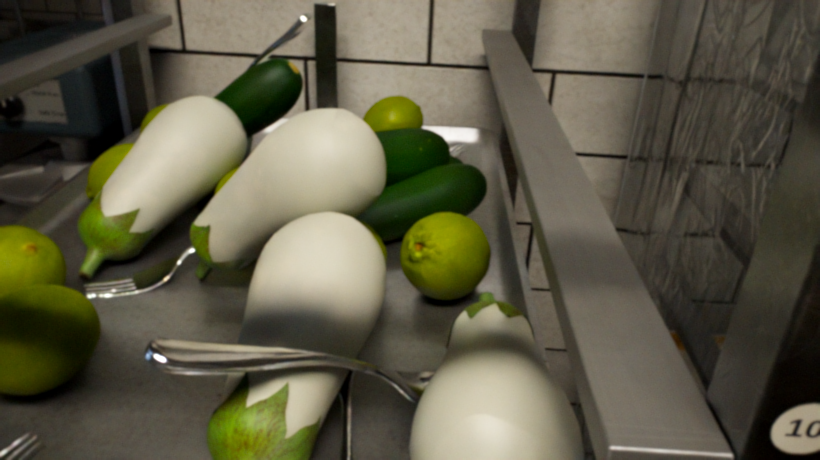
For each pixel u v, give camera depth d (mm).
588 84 765
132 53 722
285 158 373
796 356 146
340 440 335
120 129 1600
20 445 324
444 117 797
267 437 280
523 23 685
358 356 366
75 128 1224
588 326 211
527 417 251
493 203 603
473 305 368
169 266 467
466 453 246
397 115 692
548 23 737
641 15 726
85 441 328
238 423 281
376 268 354
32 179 1334
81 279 464
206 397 360
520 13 681
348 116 385
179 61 788
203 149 494
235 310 437
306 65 782
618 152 801
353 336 332
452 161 617
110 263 486
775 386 151
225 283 467
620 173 814
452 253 416
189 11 760
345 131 375
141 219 472
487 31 699
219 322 424
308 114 386
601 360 195
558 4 727
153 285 454
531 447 245
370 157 381
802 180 141
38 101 1203
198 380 372
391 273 488
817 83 138
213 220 420
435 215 434
